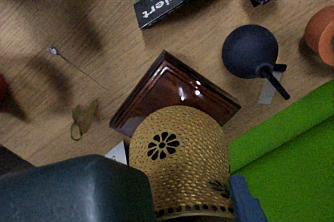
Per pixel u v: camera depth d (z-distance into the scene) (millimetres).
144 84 383
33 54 376
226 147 313
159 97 383
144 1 335
